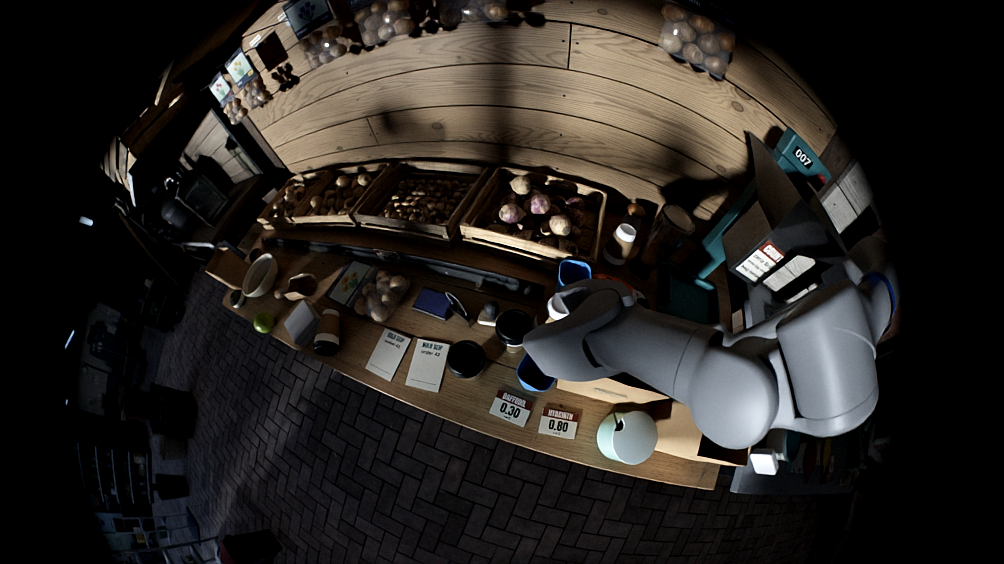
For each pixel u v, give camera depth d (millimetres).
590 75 255
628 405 444
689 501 982
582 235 557
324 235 671
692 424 294
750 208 215
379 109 452
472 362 391
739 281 551
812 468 206
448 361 395
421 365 508
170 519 1070
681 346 137
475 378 444
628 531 999
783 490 280
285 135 526
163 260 1623
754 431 78
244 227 1022
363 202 576
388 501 1184
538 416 458
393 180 635
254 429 1378
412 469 1230
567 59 237
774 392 68
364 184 637
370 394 1372
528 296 531
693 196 405
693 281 489
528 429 453
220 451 1352
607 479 1112
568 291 284
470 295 545
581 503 1091
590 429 440
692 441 276
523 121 430
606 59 203
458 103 416
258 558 816
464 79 344
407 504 1174
